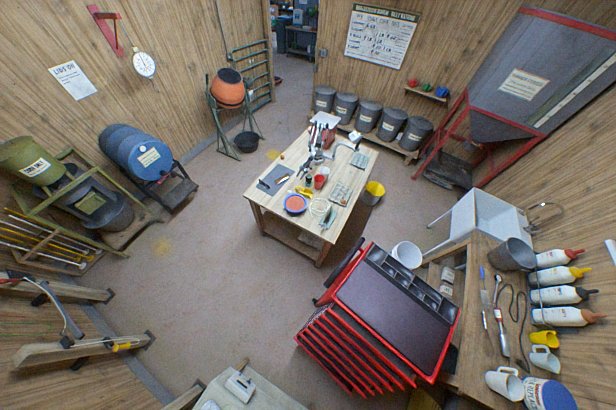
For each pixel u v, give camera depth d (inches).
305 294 74.15
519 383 29.46
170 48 73.95
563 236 44.25
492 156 94.39
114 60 59.82
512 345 36.84
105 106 64.26
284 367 59.94
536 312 39.58
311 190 59.37
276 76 180.45
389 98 107.86
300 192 58.24
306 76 195.21
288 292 74.35
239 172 109.40
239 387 34.75
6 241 53.62
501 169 79.22
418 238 89.66
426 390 56.18
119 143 62.02
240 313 69.10
